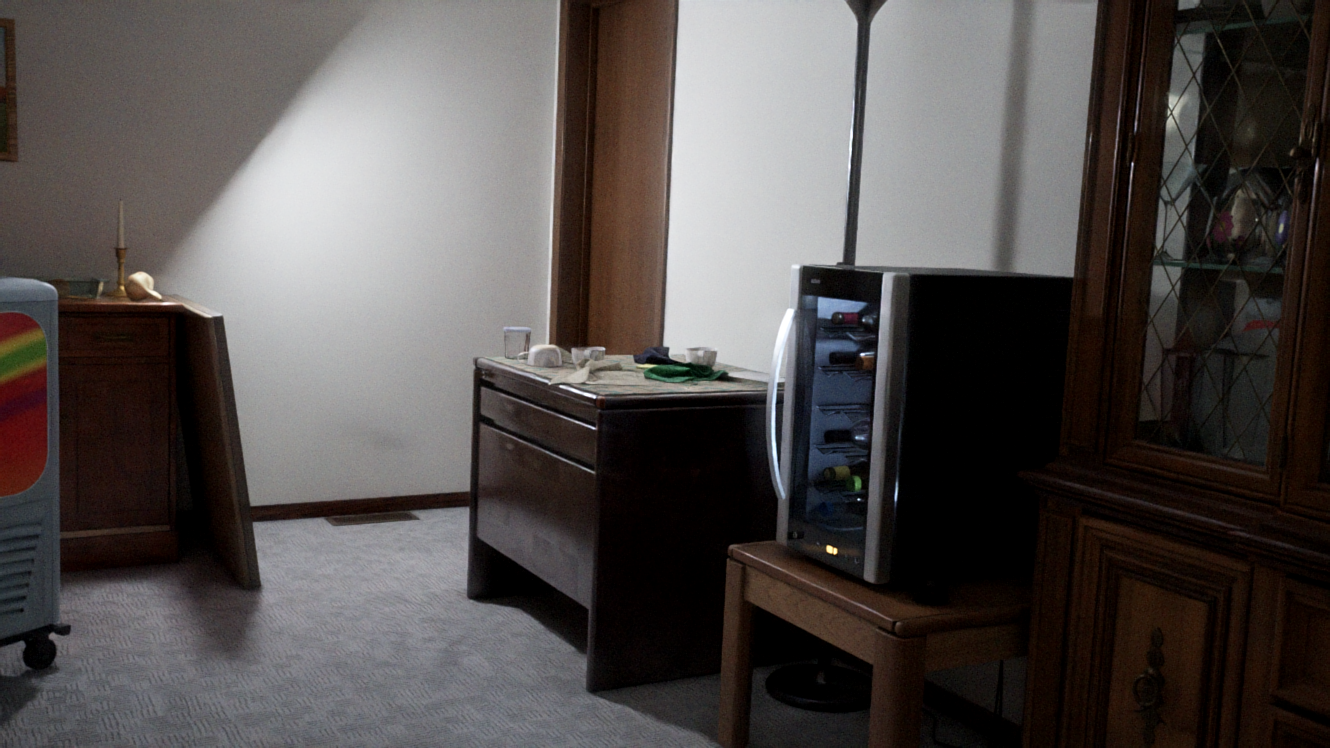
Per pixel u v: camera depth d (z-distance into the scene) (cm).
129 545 423.7
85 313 408.6
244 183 473.8
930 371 261.5
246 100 470.6
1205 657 211.4
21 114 436.7
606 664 330.9
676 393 335.3
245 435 485.3
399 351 510.0
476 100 512.4
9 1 431.1
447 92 506.3
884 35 344.7
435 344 516.8
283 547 456.2
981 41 313.1
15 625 315.2
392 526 492.7
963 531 271.3
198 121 463.6
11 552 312.9
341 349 498.7
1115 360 231.8
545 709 318.3
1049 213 294.9
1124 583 225.7
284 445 492.8
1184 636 215.2
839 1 361.5
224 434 395.2
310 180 485.1
